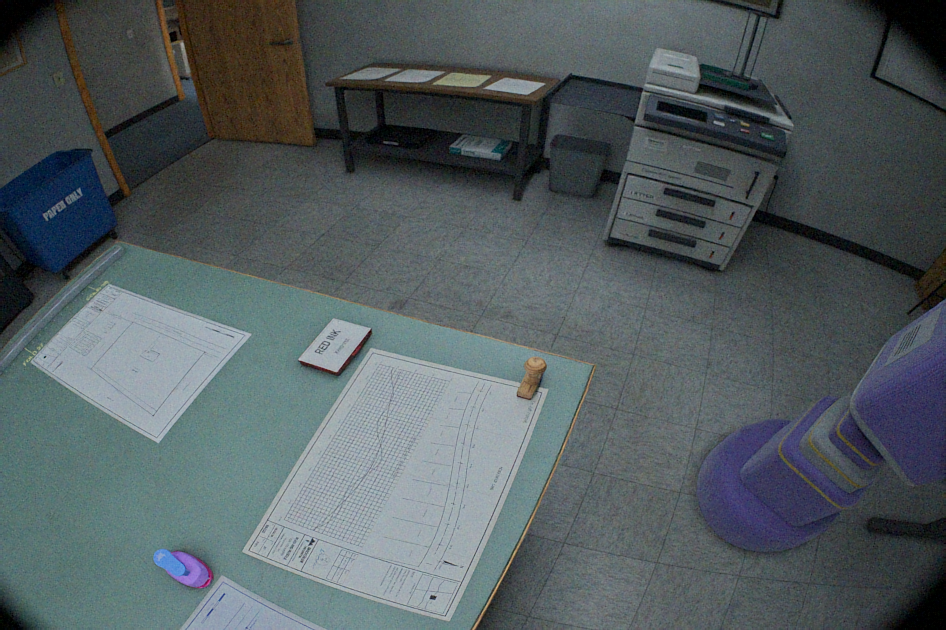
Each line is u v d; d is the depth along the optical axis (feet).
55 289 7.048
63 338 2.635
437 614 1.646
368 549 1.855
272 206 8.556
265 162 9.875
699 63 5.823
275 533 1.881
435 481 2.100
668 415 5.533
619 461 5.121
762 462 3.957
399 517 1.970
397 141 8.652
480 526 1.946
